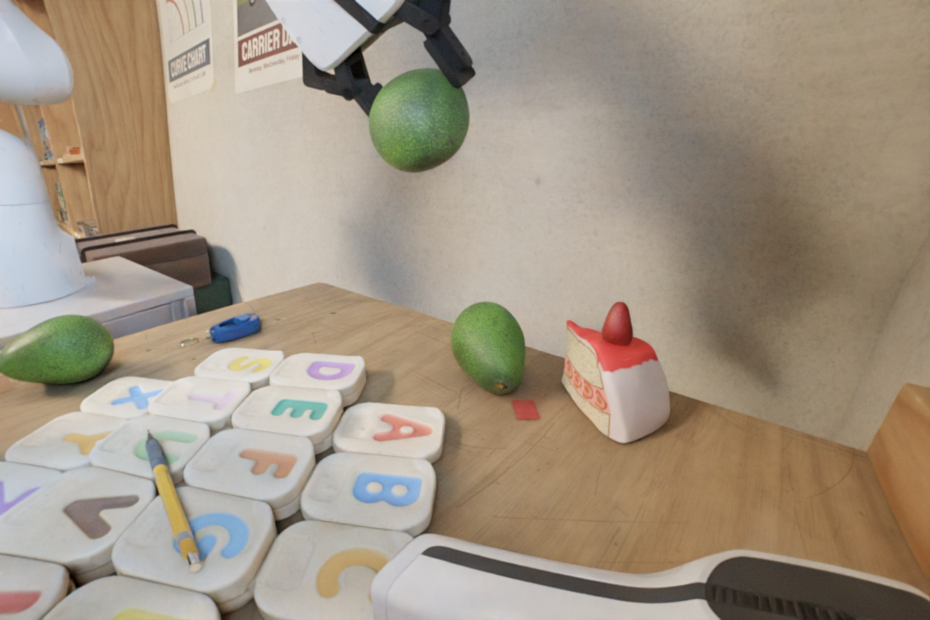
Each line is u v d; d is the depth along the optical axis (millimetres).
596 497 268
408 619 148
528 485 280
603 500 265
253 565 188
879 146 347
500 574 153
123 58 1184
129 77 1213
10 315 468
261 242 1110
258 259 1144
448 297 756
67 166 1650
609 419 323
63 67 505
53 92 508
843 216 379
